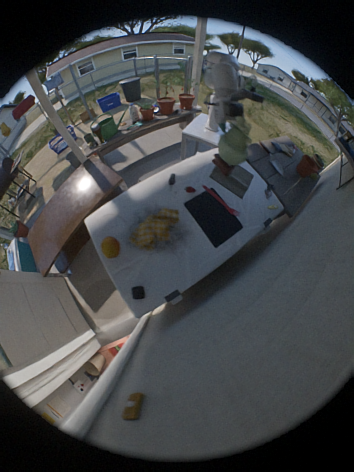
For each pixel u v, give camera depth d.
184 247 0.531
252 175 0.615
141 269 0.510
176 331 0.444
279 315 0.198
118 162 1.616
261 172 0.661
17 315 0.406
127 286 0.495
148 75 2.889
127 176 1.562
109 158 1.637
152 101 2.063
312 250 0.271
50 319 0.734
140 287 0.475
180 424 0.061
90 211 1.002
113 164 1.610
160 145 1.687
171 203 0.569
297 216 0.643
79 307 1.217
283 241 0.537
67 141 0.985
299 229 0.470
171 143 1.699
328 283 0.137
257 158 0.687
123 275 0.504
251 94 0.157
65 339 0.736
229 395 0.093
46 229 0.950
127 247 0.527
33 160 1.764
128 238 0.534
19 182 1.440
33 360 0.274
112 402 0.131
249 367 0.128
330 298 0.111
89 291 1.266
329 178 0.560
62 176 1.588
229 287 0.540
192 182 0.593
